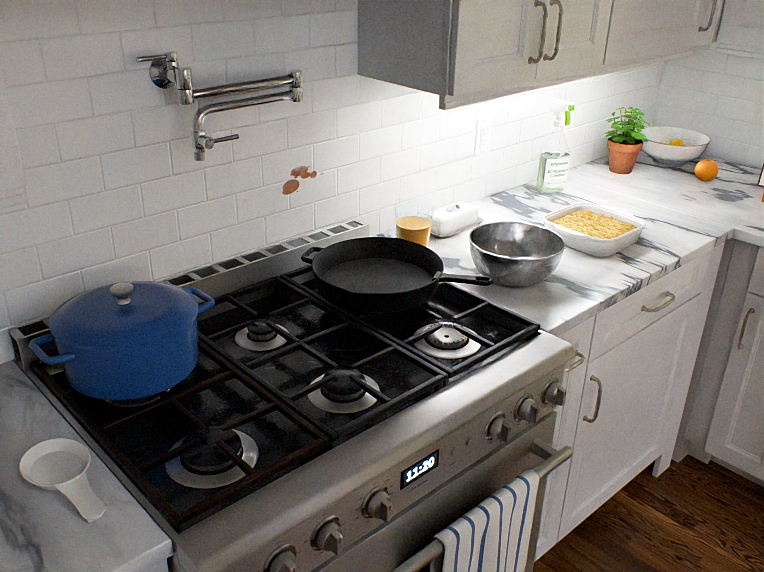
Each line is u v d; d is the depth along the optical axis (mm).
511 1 1695
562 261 1984
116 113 1483
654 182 2569
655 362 2229
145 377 1347
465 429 1449
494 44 1707
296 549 1217
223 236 1762
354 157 1958
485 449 1531
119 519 1133
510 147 2403
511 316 1689
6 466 1233
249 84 1566
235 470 1273
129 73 1473
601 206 2188
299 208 1891
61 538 1097
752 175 2657
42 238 1470
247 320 1735
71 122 1430
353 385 1459
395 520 1392
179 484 1246
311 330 1700
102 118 1468
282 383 1512
